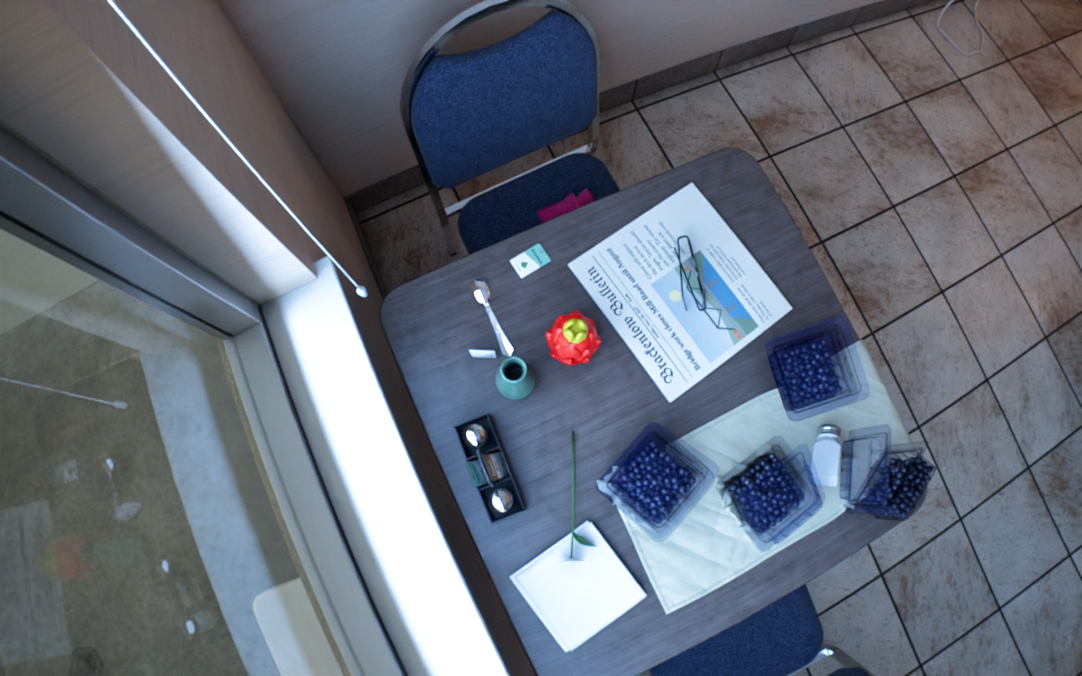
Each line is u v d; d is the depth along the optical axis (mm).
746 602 919
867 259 1858
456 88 1096
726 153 1122
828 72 2044
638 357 1019
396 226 1896
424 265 1862
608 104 1960
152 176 549
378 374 1117
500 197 1407
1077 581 1573
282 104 1300
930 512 1649
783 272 1061
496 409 1005
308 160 1373
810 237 1878
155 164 536
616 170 1938
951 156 1960
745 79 2030
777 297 1043
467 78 1087
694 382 1007
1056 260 1856
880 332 1796
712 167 1114
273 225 788
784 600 1172
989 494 1656
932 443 1703
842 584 1604
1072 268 1848
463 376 1020
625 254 1065
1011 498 1650
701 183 1106
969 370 1760
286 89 1270
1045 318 1801
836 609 1586
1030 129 1998
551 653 904
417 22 1266
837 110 2001
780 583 926
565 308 1048
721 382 1013
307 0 1069
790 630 1155
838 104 2008
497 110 1194
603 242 1071
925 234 1881
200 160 574
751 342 1030
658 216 1083
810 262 1066
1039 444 1691
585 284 1052
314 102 1355
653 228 1077
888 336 1792
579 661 900
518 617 920
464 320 1044
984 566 1598
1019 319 1802
